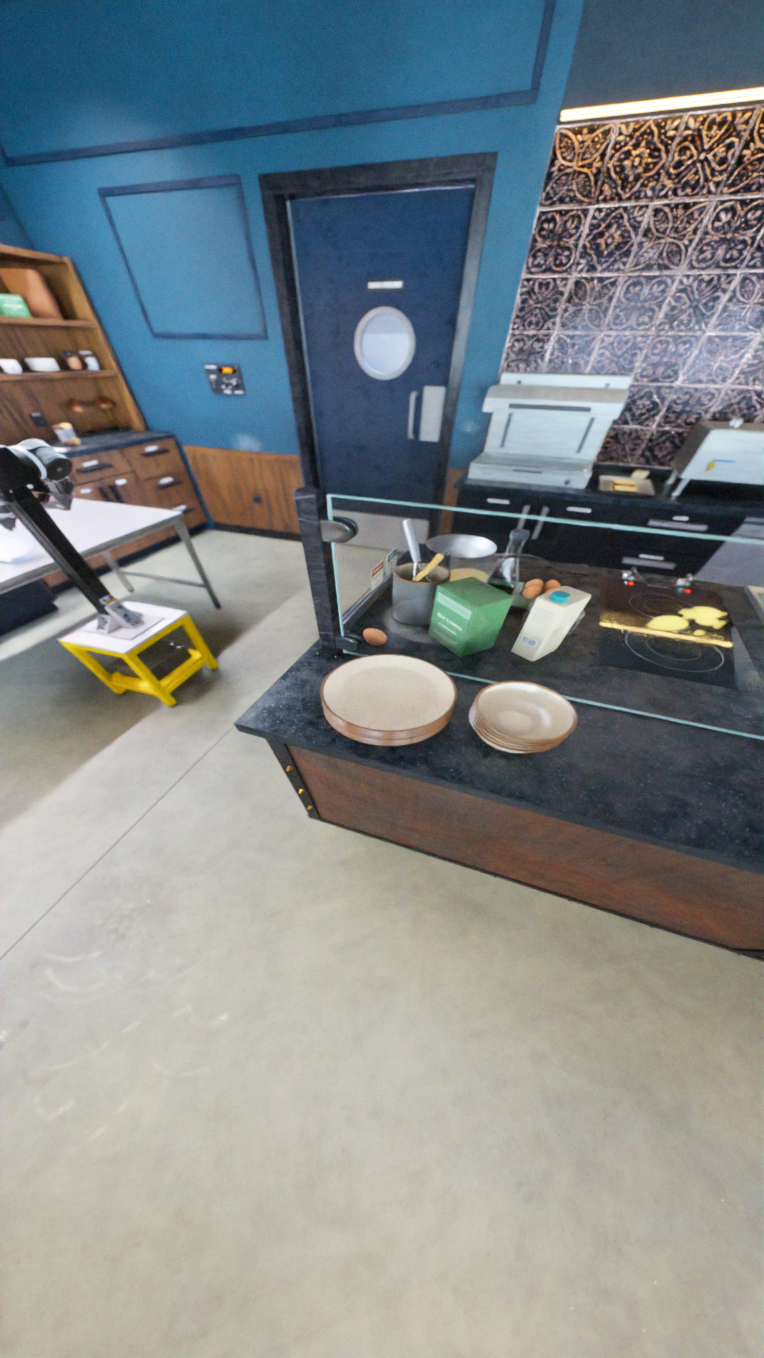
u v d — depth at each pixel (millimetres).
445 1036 939
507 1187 770
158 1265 699
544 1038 939
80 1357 635
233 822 1355
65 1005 973
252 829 1336
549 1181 777
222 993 995
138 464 2680
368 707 630
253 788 1461
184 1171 780
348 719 596
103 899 1160
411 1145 809
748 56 1182
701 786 582
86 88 1631
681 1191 770
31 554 1515
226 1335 651
